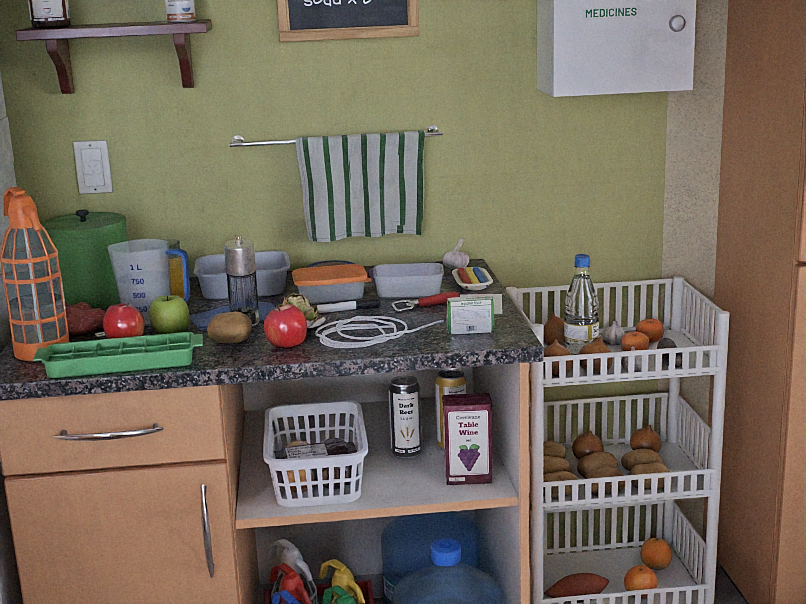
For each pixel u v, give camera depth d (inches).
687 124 98.38
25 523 78.31
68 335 79.21
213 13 91.35
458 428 84.03
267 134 94.72
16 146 92.81
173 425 77.32
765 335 92.38
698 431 98.82
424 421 97.56
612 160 98.62
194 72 92.57
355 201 95.36
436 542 89.36
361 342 78.50
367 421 98.03
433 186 97.59
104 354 75.96
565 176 98.60
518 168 97.93
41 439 76.60
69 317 82.99
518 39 94.61
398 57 93.99
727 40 96.27
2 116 88.96
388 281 93.10
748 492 98.27
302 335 78.14
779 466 91.55
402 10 92.37
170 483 78.59
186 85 91.59
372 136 93.45
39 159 93.32
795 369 88.20
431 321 83.04
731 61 95.70
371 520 106.07
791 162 85.37
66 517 78.51
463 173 97.53
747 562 99.58
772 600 94.76
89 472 77.89
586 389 104.93
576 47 89.16
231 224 96.68
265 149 95.08
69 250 87.45
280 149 95.22
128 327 79.29
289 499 82.40
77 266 87.82
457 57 94.51
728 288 99.79
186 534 79.89
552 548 109.62
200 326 83.56
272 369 75.22
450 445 84.45
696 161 99.47
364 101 94.77
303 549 106.22
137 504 78.79
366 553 107.06
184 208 95.84
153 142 93.91
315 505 83.07
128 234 95.99
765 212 90.76
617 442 104.82
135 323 79.58
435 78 94.84
